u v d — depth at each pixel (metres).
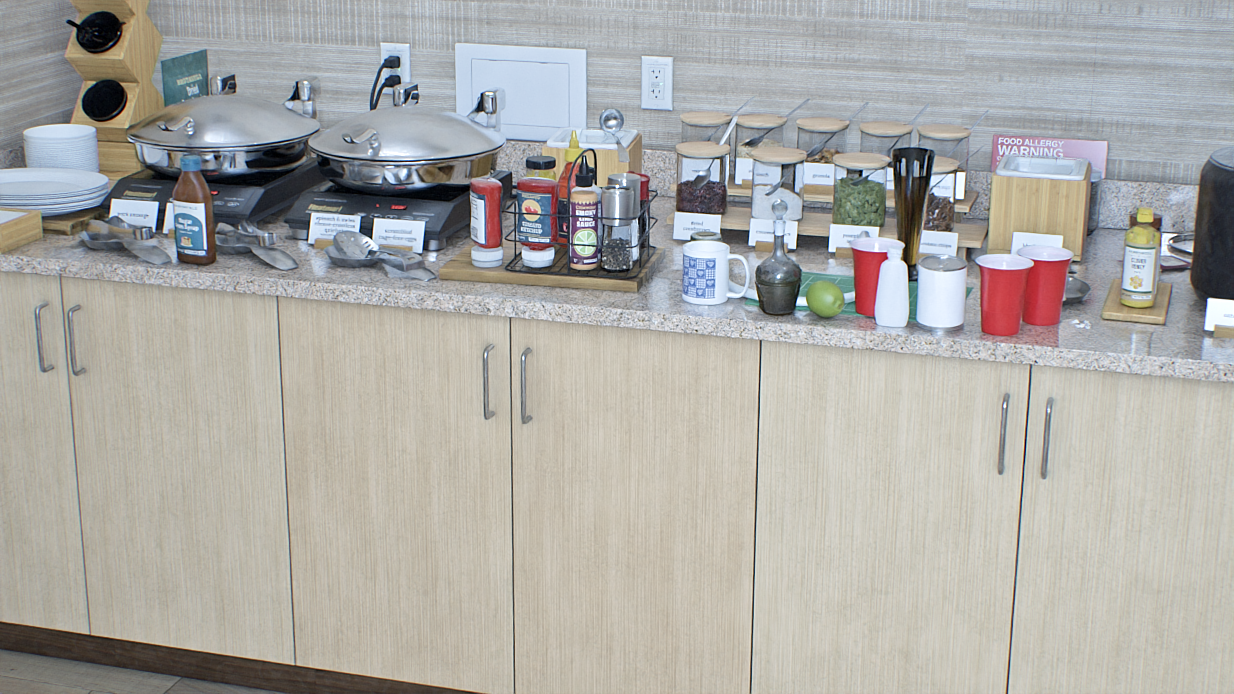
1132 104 3.836
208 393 3.641
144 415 3.697
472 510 3.547
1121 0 3.785
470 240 3.780
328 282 3.478
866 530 3.331
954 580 3.311
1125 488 3.176
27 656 4.047
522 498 3.510
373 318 3.492
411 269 3.512
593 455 3.443
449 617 3.628
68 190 3.841
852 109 4.003
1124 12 3.790
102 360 3.689
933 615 3.341
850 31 3.958
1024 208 3.636
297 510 3.658
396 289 3.436
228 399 3.631
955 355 3.169
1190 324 3.248
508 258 3.569
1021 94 3.894
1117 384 3.130
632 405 3.392
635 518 3.454
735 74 4.054
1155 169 3.860
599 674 3.569
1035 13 3.840
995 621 3.310
